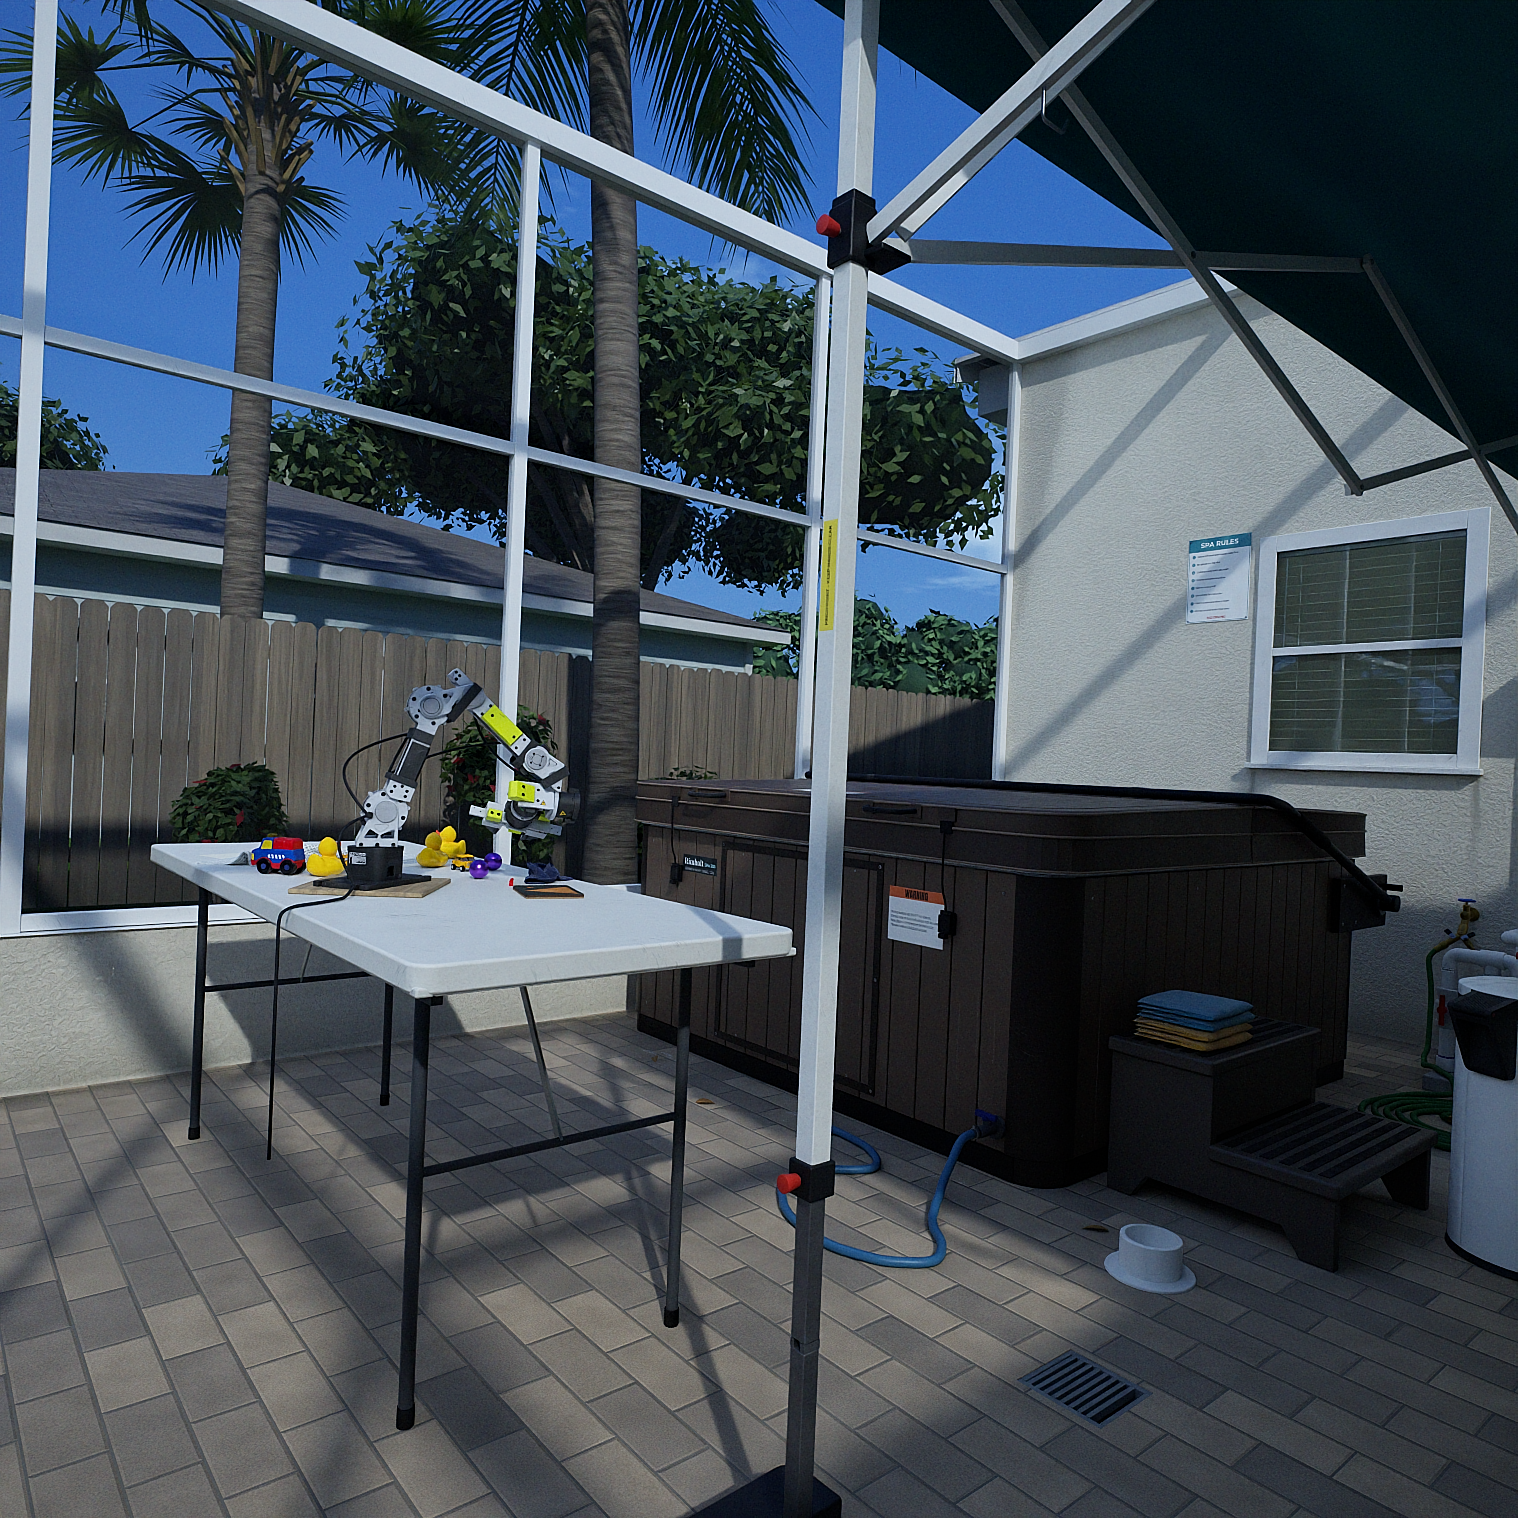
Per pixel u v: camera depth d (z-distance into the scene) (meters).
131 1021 3.111
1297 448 4.650
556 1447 1.543
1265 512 4.751
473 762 6.846
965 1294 2.046
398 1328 1.840
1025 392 5.787
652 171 4.191
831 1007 1.229
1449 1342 1.944
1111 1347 1.878
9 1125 2.708
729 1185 2.522
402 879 2.093
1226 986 3.093
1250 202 1.966
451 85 3.651
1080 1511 1.455
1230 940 3.101
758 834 3.350
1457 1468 1.583
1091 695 5.411
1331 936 3.566
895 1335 1.887
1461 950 3.614
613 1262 2.114
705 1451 1.548
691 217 4.381
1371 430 4.419
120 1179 2.408
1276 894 3.287
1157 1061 2.502
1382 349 2.401
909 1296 2.028
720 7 7.143
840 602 1.218
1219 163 1.866
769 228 4.587
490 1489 1.449
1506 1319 2.038
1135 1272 2.129
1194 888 2.954
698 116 7.518
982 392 6.210
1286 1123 2.570
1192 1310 2.021
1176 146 1.783
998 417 6.242
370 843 2.053
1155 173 1.757
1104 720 5.348
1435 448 4.232
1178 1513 1.460
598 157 4.032
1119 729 5.281
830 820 1.218
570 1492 1.450
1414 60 1.687
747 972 3.418
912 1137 2.860
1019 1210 2.450
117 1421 1.559
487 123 3.786
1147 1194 2.576
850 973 3.054
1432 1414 1.717
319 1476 1.460
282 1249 2.109
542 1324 1.873
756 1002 3.377
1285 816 3.253
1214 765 4.897
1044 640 5.642
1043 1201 2.507
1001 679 5.791
